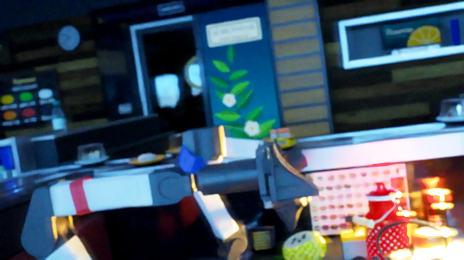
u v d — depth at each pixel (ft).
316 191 3.261
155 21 20.697
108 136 10.327
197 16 17.119
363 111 15.917
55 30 21.615
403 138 6.270
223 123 17.311
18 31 21.954
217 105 17.293
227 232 5.347
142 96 21.091
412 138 6.165
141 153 10.882
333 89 16.036
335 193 6.442
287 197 3.262
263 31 16.749
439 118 7.062
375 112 15.848
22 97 22.154
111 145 10.400
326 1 15.829
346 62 15.804
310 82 15.827
